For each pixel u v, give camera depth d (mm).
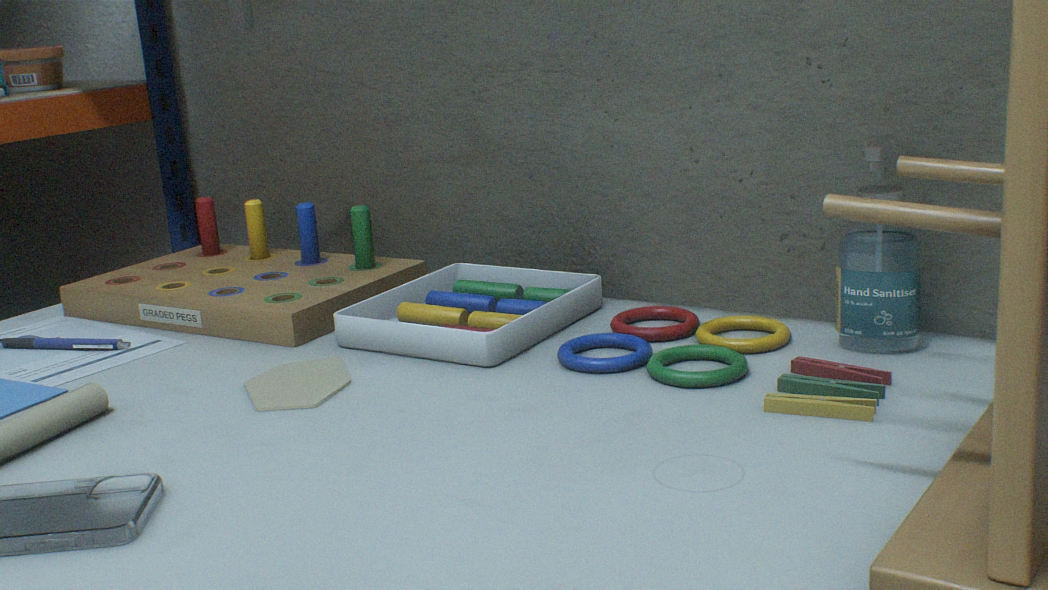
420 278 1105
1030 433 506
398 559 631
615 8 1032
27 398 924
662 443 761
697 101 1011
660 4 1007
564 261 1131
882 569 551
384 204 1241
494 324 991
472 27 1121
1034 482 513
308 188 1298
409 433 806
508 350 942
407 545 646
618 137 1063
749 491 684
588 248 1112
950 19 881
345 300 1069
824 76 944
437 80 1160
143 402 905
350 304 1076
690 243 1050
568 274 1087
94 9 1420
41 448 826
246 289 1103
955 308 933
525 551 631
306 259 1188
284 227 1335
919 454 719
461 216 1188
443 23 1139
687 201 1041
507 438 786
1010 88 476
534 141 1115
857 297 896
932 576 541
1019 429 508
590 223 1103
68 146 1517
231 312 1046
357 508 696
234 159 1352
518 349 954
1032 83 470
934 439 740
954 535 577
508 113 1123
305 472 753
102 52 1432
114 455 804
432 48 1154
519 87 1109
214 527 684
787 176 983
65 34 1462
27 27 1500
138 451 808
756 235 1012
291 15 1246
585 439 775
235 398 900
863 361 888
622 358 897
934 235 928
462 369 931
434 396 875
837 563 597
